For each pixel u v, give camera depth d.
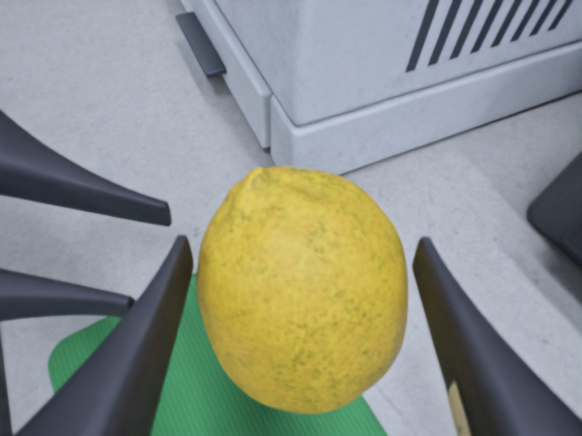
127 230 0.310
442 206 0.331
